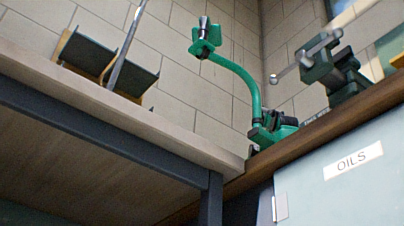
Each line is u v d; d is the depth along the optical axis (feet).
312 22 7.467
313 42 2.780
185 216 3.854
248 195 3.311
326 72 2.643
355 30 6.385
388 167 2.276
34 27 5.065
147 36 6.372
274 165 3.051
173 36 6.803
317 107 6.327
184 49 6.818
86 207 3.840
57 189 3.589
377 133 2.440
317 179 2.676
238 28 8.344
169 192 3.496
